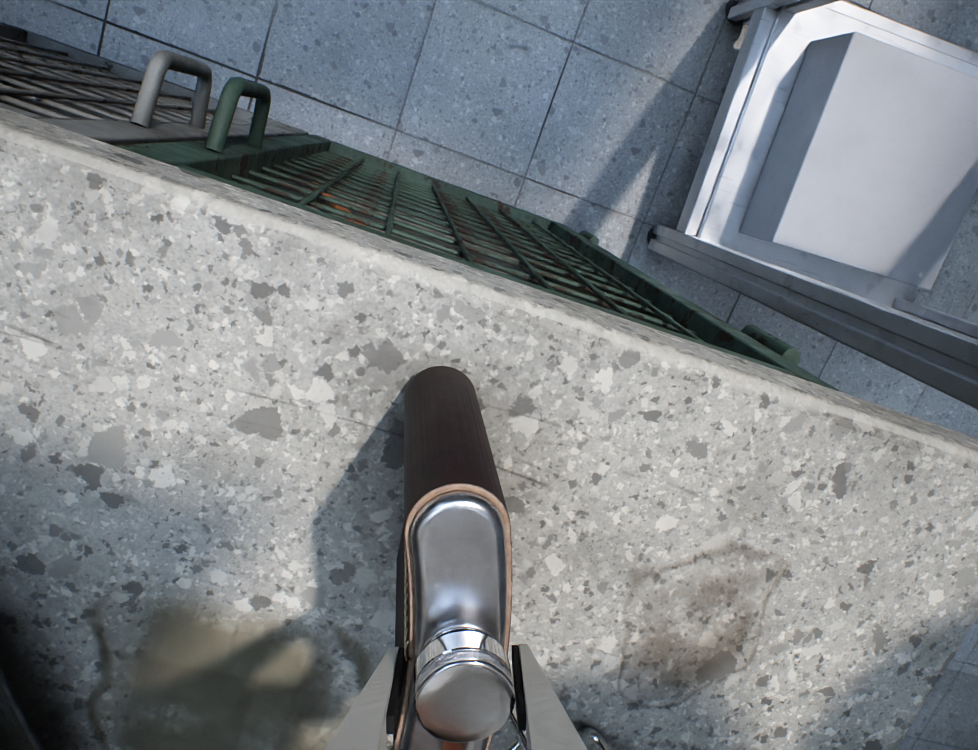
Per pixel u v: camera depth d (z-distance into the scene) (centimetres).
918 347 55.7
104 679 30.9
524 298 28.9
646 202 114.6
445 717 18.2
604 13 105.5
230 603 30.6
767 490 32.2
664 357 29.8
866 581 34.4
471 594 19.2
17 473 27.8
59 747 31.7
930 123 90.7
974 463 33.2
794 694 35.9
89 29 98.2
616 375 29.6
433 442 21.4
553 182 111.9
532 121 108.8
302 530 30.0
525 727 18.2
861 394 129.8
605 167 112.2
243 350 27.4
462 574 19.0
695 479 31.5
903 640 35.7
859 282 106.9
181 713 31.9
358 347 28.0
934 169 92.5
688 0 106.4
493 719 18.4
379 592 31.3
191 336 27.1
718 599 33.6
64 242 25.5
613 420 30.2
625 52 107.5
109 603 29.9
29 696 30.8
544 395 29.5
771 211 94.8
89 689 31.0
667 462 31.1
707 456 31.3
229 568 30.1
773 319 123.3
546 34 105.4
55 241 25.5
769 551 33.2
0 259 25.4
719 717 35.8
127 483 28.5
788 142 94.8
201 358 27.3
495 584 19.2
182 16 99.1
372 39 102.8
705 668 34.8
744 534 32.7
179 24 99.3
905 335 56.4
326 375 28.1
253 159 50.1
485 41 104.7
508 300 28.4
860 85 88.2
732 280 85.3
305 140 80.8
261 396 28.1
